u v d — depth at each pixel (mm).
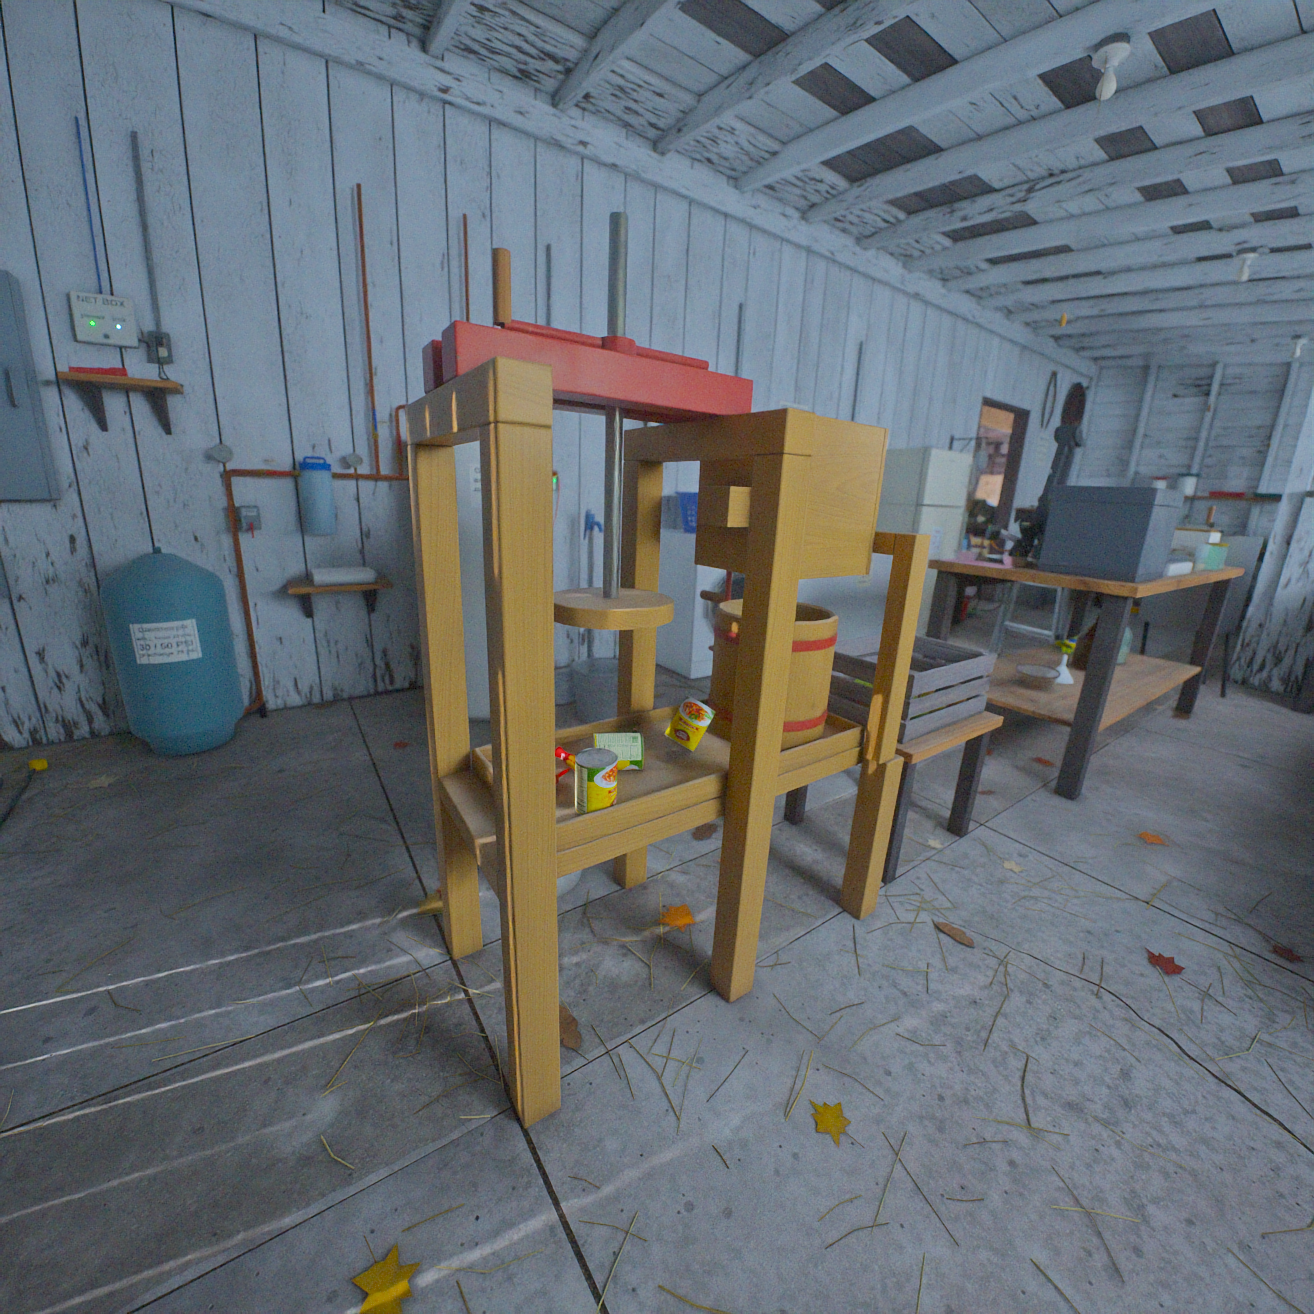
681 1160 887
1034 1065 1058
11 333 1764
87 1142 851
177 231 2022
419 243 2481
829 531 1154
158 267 2018
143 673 1988
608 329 921
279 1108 931
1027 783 2203
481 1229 785
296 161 2165
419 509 992
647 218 3057
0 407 1792
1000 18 1954
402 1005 1144
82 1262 707
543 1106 934
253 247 2161
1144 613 3536
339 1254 745
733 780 1082
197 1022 1073
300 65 2092
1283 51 1829
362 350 2463
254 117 2058
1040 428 6256
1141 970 1290
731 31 2187
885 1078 1031
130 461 2112
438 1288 718
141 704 2019
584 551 3349
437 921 1382
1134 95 2194
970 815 1818
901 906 1494
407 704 2759
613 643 3629
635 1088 1000
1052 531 2084
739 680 1033
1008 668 2807
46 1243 721
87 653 2174
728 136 2887
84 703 2205
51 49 1716
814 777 1272
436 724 1105
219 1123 899
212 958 1226
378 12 2138
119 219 1924
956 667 1564
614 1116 951
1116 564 1929
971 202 3311
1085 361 6428
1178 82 2076
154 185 1953
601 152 2785
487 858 890
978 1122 954
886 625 1251
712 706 1348
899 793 1509
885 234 3793
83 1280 689
